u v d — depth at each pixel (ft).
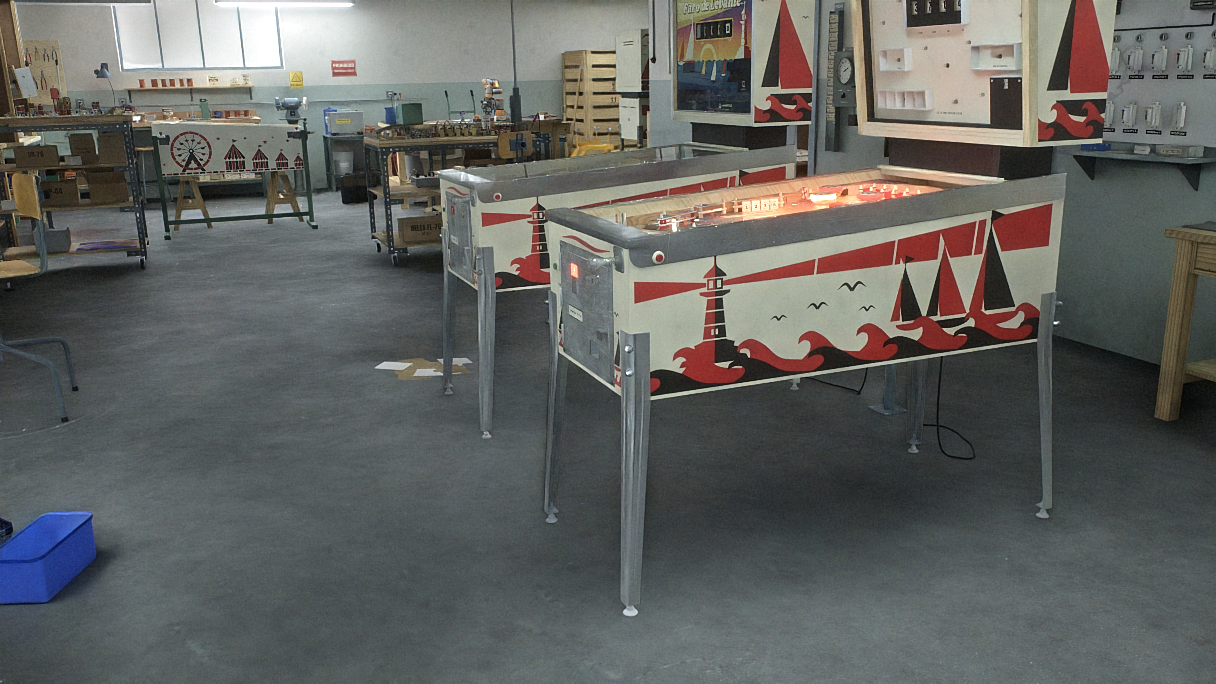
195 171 29.971
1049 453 9.677
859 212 8.269
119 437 12.633
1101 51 8.523
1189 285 11.981
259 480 11.174
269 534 9.835
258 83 39.725
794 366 8.387
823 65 21.551
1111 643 7.682
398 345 16.723
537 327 17.727
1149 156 13.882
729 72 13.038
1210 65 13.199
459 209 12.422
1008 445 11.741
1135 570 8.782
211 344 17.039
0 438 12.687
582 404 13.525
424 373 15.054
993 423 12.476
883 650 7.653
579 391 14.085
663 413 13.099
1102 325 15.613
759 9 12.210
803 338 8.356
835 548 9.302
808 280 8.239
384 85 41.578
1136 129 14.474
